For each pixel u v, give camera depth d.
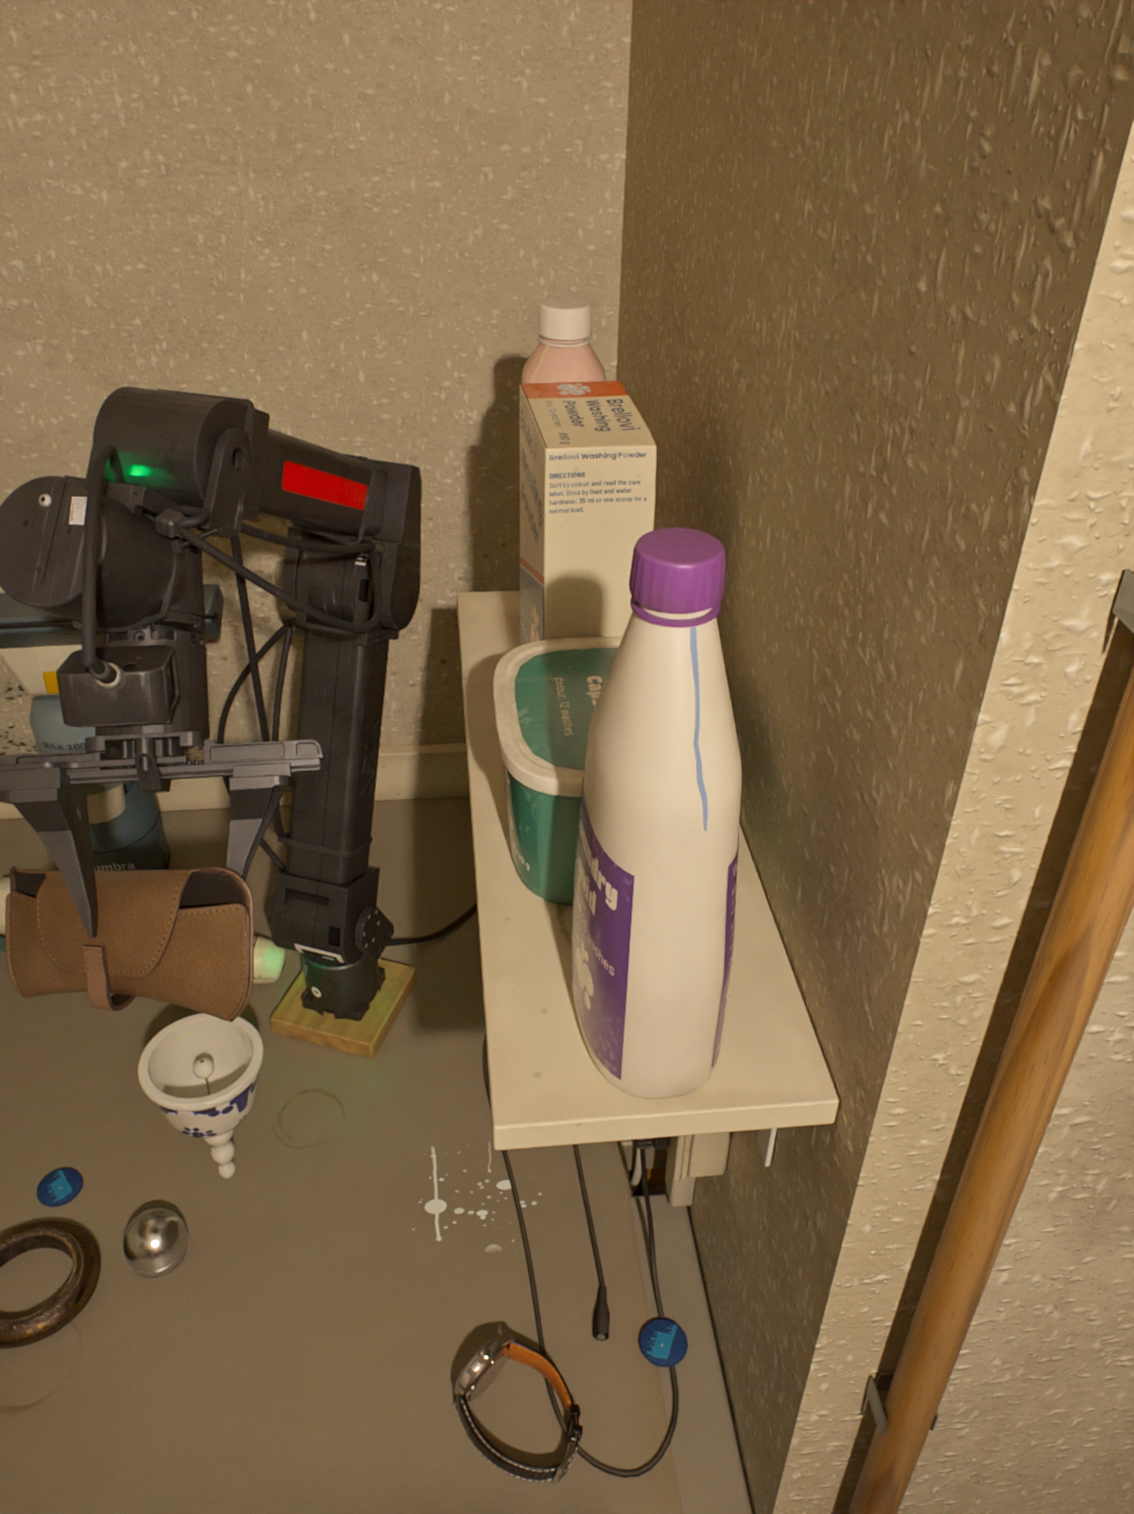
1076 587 0.344
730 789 0.440
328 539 0.878
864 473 0.455
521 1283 0.826
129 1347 0.784
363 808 0.915
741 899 0.619
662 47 0.792
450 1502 0.712
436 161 0.941
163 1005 1.027
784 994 0.565
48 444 1.033
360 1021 0.993
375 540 0.848
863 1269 0.538
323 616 0.664
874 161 0.431
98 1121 0.928
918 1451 0.582
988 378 0.350
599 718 0.460
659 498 0.875
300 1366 0.776
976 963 0.430
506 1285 0.825
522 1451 0.736
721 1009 0.494
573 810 0.572
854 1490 0.667
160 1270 0.820
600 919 0.477
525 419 0.685
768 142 0.561
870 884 0.469
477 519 1.117
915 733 0.417
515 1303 0.814
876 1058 0.471
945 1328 0.517
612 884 0.462
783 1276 0.626
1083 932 0.385
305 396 1.034
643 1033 0.486
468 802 1.270
